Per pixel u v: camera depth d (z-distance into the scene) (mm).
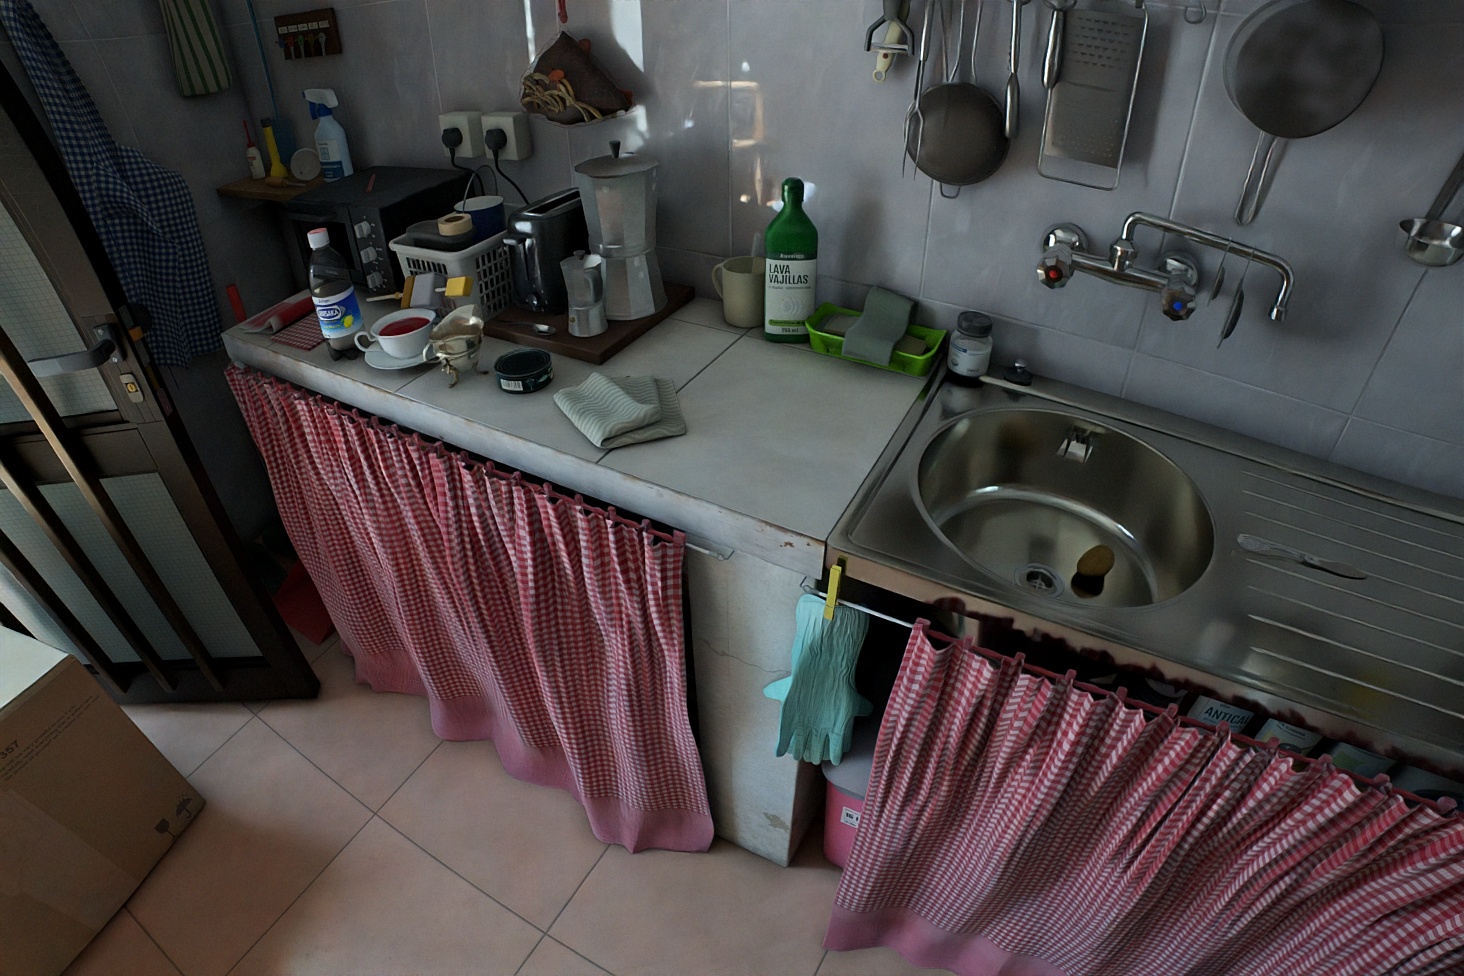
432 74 1301
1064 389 1045
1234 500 849
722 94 1070
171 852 1273
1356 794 569
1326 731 595
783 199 1028
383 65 1344
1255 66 647
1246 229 814
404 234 1205
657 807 1291
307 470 1284
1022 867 891
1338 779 586
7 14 1144
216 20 1481
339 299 1087
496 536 1062
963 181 934
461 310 1078
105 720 1121
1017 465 1074
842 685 897
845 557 785
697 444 944
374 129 1459
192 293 1592
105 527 1187
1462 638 653
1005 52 847
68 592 1334
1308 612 694
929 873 1050
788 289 1099
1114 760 702
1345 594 711
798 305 1115
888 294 1112
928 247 1057
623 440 935
